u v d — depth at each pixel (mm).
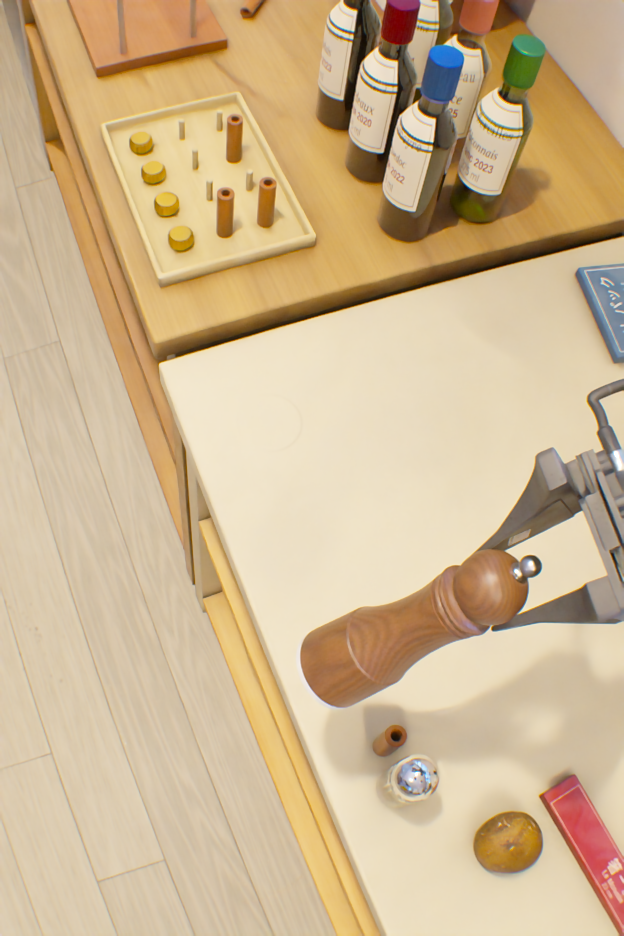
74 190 1854
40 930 1345
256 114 1036
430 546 845
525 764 765
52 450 1710
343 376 914
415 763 660
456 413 907
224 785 1478
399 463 879
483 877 720
